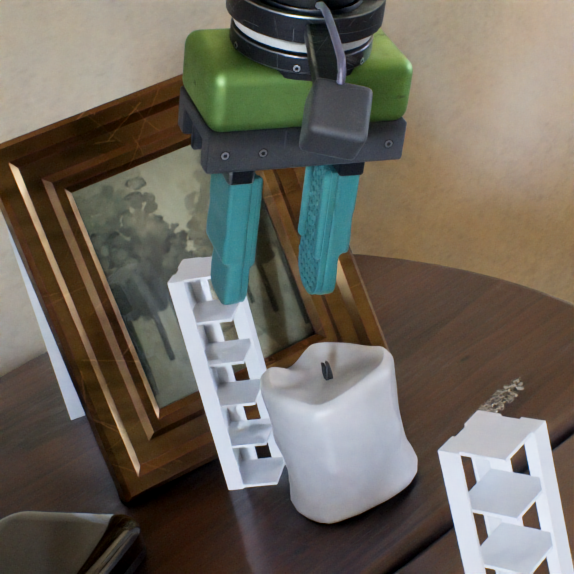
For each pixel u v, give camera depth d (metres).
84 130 0.817
